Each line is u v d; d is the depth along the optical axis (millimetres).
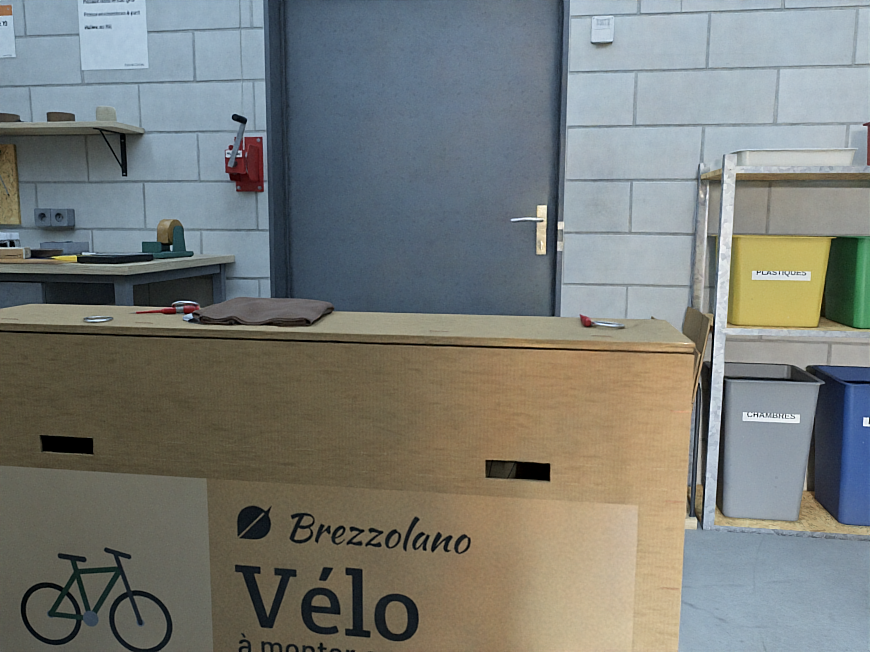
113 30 2922
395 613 1335
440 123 2929
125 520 1395
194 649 1410
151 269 2341
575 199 2739
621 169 2699
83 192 3039
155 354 1339
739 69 2595
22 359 1383
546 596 1286
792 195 2622
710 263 2696
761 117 2602
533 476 1563
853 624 1863
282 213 3028
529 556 1281
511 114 2882
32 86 3013
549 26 2816
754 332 2320
